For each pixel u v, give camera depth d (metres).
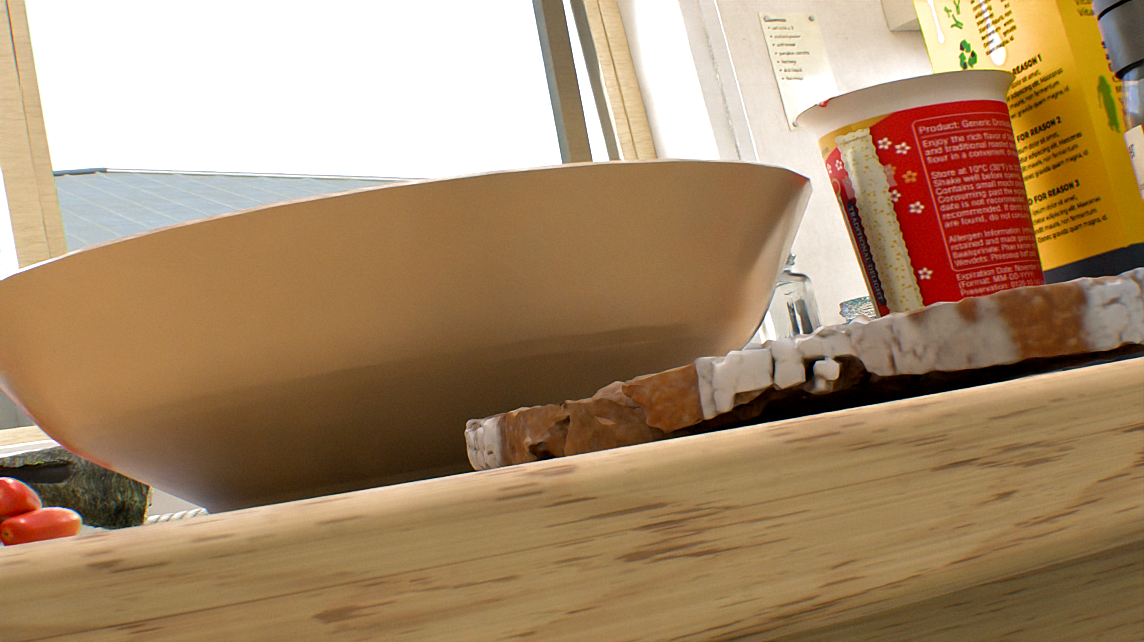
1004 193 0.495
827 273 2.345
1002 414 0.181
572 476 0.155
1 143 1.953
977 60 0.548
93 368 0.441
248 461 0.457
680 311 0.460
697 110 2.304
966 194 0.490
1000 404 0.182
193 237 0.408
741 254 0.475
